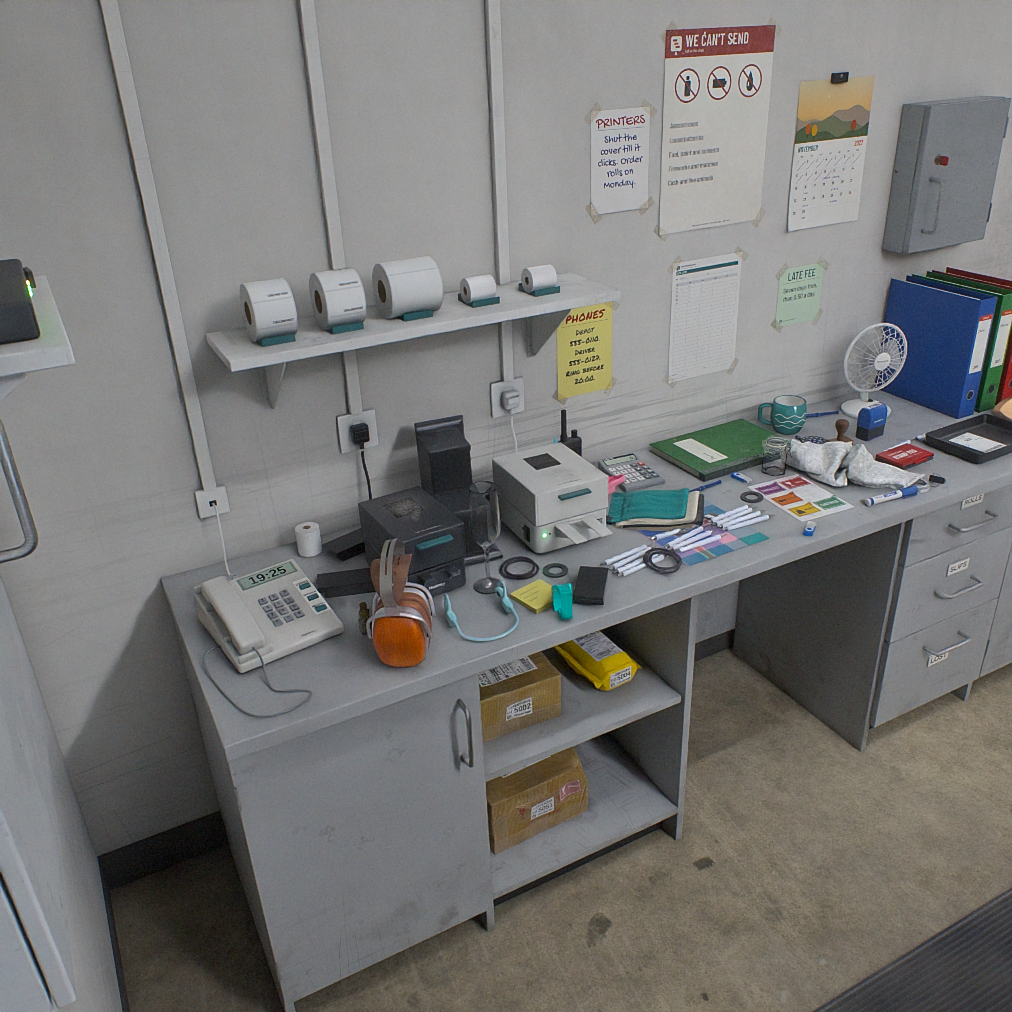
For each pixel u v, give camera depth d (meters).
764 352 2.415
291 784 1.539
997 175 2.568
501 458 1.969
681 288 2.202
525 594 1.738
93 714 1.920
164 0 1.485
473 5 1.717
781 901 2.013
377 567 1.506
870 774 2.339
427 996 1.847
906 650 2.285
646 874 2.091
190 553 1.881
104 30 1.463
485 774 1.798
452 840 1.779
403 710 1.590
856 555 2.249
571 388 2.166
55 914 0.577
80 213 1.548
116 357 1.665
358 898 1.720
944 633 2.339
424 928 1.842
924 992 1.806
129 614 1.870
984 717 2.511
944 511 2.125
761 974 1.861
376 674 1.556
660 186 2.064
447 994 1.849
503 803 1.969
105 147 1.527
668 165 2.050
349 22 1.628
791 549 1.870
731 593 2.701
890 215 2.414
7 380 0.788
